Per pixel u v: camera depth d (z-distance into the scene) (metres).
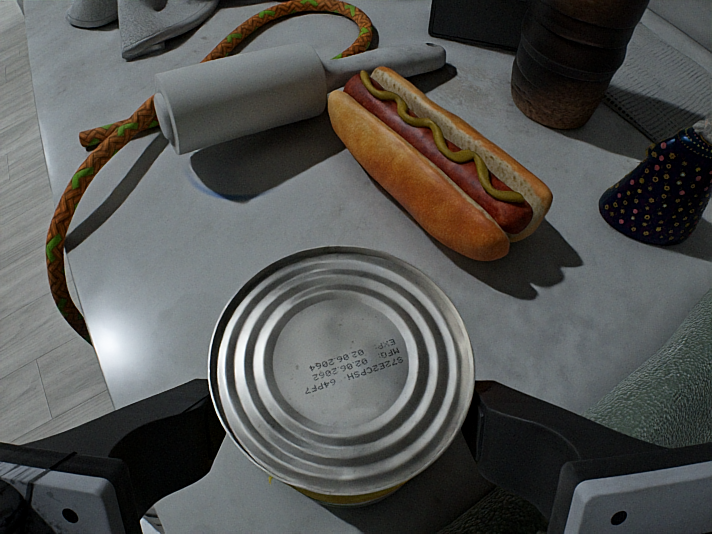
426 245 0.270
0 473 0.061
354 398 0.125
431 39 0.381
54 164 0.306
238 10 0.409
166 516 0.192
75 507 0.061
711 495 0.064
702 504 0.064
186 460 0.113
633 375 0.205
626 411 0.184
